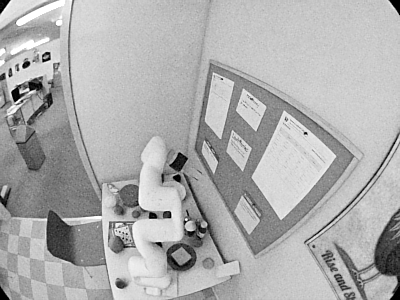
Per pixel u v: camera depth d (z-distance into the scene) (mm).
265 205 547
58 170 1959
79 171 2076
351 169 242
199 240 945
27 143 1497
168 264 817
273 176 502
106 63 724
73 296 716
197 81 1017
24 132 1412
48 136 2532
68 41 514
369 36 120
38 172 1771
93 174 1139
